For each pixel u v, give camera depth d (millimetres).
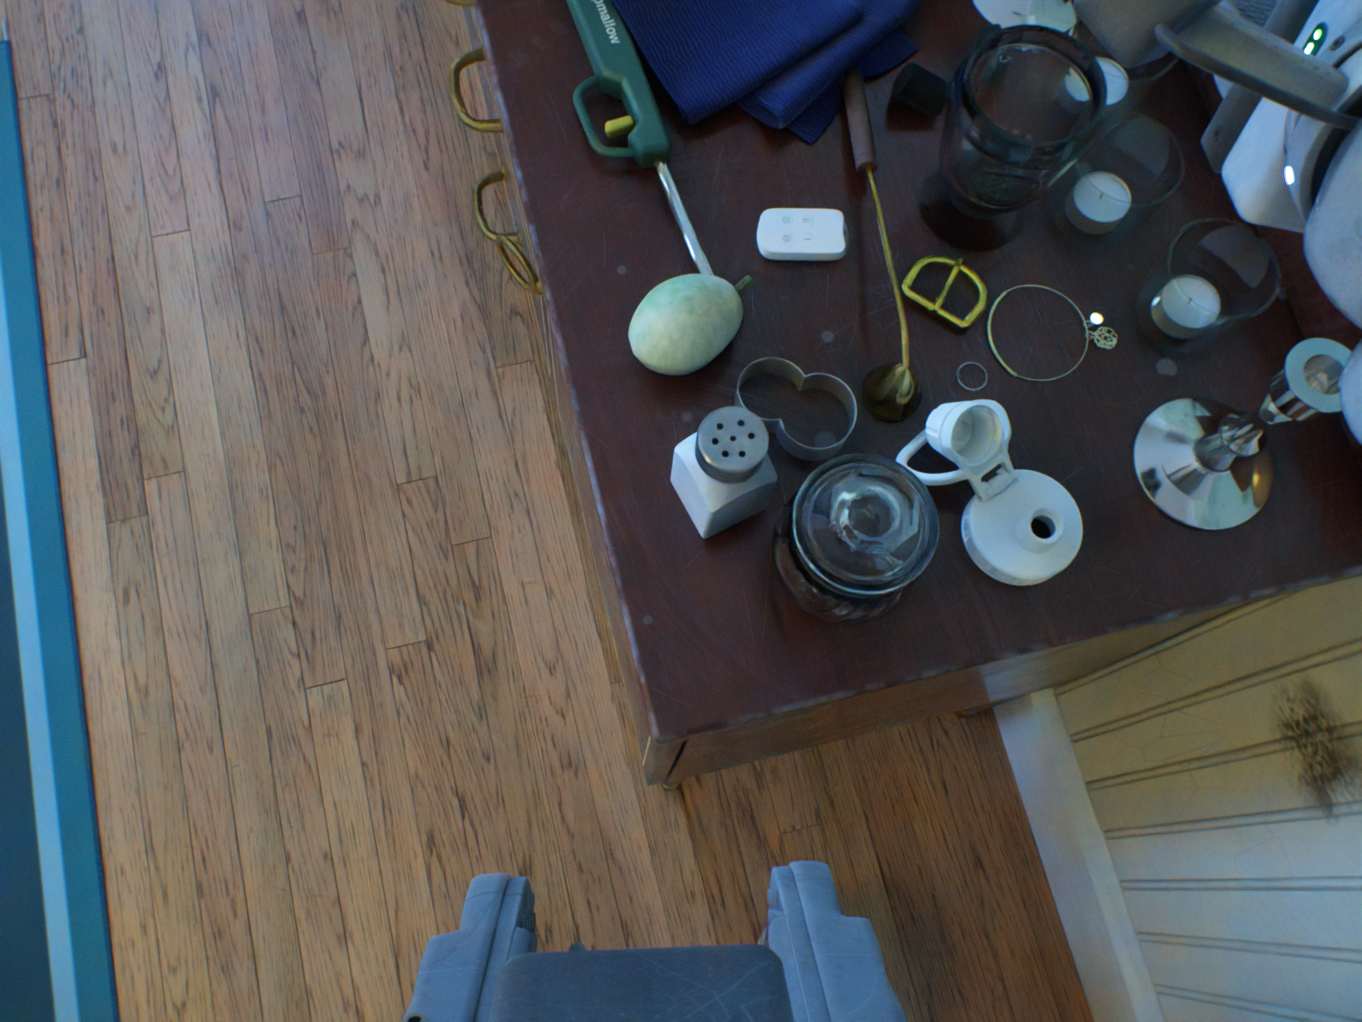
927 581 742
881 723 1249
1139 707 1252
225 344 1763
